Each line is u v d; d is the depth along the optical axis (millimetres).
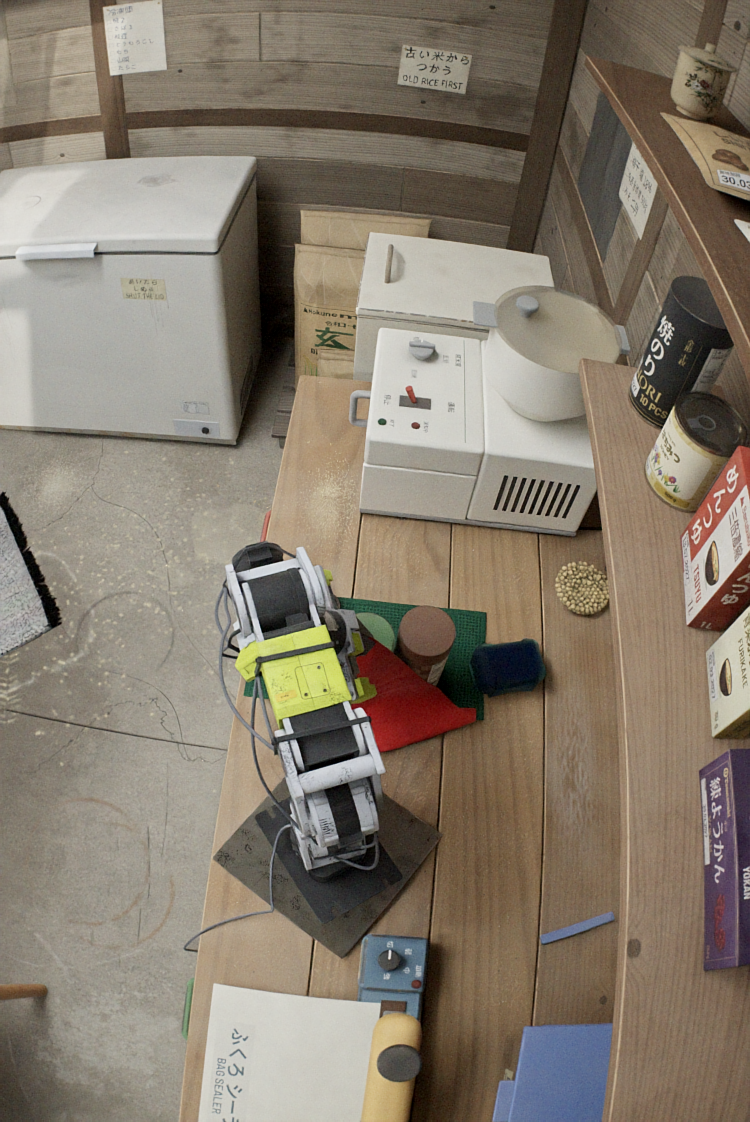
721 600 609
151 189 1793
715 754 585
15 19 1522
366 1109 620
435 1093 747
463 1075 763
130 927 1535
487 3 1504
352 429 1359
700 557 650
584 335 1114
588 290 1572
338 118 1890
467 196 2093
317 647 647
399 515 1239
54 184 1834
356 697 792
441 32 1606
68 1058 1311
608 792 1001
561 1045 683
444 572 1199
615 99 692
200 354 1998
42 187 1827
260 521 2210
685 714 606
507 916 896
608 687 1097
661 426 795
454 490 1168
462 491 1168
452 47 1646
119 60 1702
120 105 1847
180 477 2288
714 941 470
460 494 1175
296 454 1319
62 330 1935
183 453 2343
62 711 1835
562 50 1594
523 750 1035
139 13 1561
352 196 2138
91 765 1761
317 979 839
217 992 775
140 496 2239
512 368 1018
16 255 1655
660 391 761
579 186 1633
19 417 2271
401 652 977
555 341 1159
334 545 1216
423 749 1032
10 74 1698
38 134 1918
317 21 1605
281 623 676
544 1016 812
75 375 2093
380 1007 778
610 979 840
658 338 730
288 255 2360
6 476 2261
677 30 903
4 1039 1309
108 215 1712
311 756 595
